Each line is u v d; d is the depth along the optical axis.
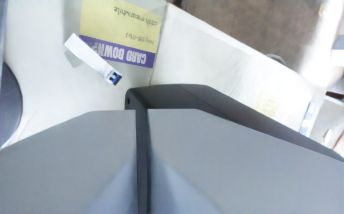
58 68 0.181
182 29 0.251
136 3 0.207
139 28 0.216
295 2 2.167
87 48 0.182
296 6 2.204
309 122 0.653
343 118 2.182
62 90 0.188
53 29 0.170
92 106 0.210
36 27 0.163
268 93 0.436
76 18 0.178
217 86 0.325
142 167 0.181
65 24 0.175
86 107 0.207
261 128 0.139
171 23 0.239
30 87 0.172
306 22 2.458
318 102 0.663
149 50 0.231
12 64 0.161
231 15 1.631
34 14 0.160
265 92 0.426
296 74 0.495
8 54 0.157
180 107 0.155
